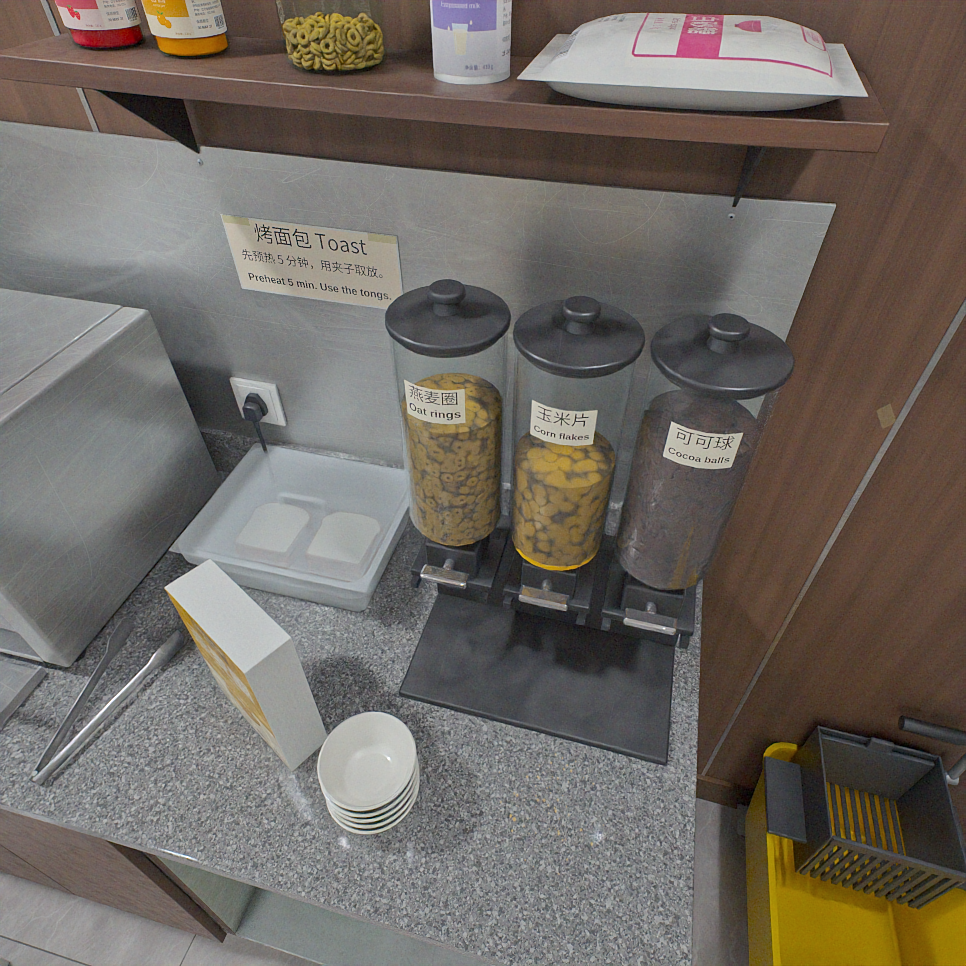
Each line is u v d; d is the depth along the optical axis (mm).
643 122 559
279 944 1398
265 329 1035
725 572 1144
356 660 992
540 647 991
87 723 925
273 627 740
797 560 1081
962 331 774
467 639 1001
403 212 843
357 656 997
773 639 1231
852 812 1411
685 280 806
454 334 586
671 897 770
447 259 870
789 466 960
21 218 1016
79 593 947
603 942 739
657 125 557
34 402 827
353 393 1077
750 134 545
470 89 602
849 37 625
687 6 639
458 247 855
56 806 847
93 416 917
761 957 1290
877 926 1438
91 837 990
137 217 957
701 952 1485
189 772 874
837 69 560
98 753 894
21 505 834
